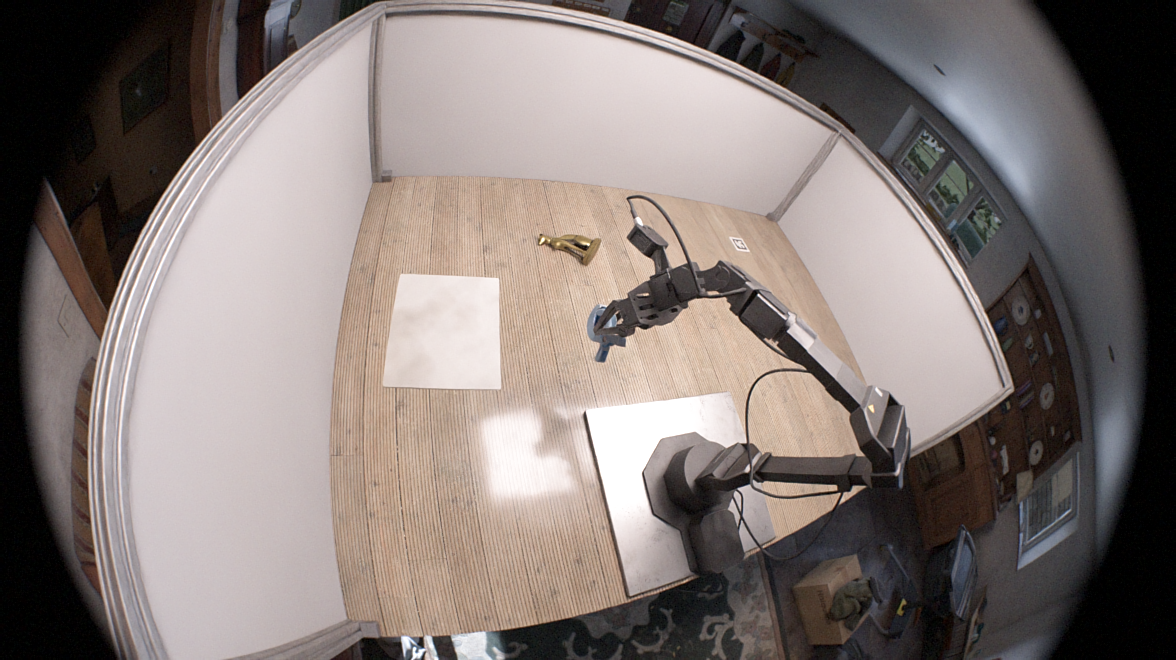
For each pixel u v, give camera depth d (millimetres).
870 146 2650
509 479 631
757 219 1407
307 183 441
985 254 1645
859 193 1038
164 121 826
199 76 539
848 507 1846
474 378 711
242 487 240
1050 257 748
